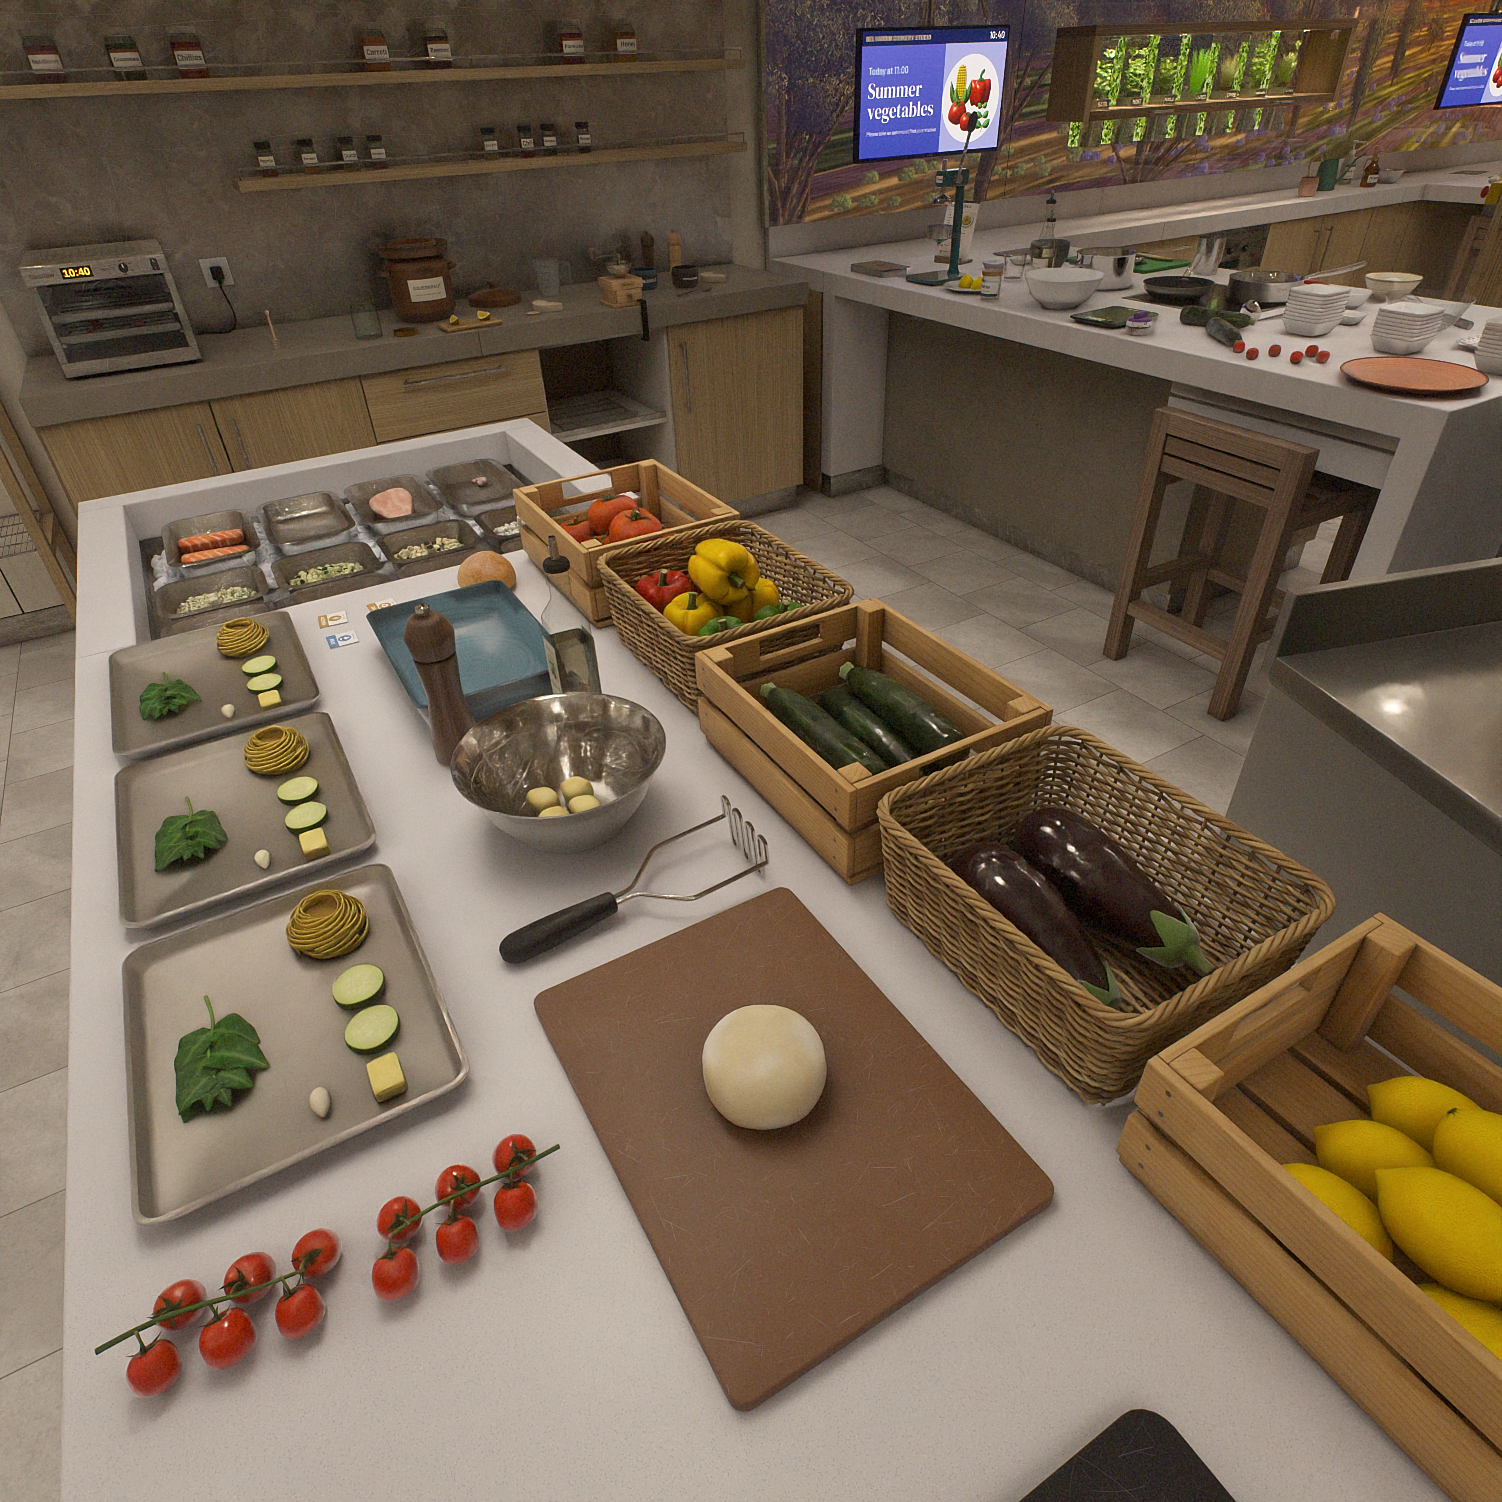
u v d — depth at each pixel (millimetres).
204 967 859
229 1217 669
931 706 1007
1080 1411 554
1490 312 2763
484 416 3251
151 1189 681
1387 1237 572
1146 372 2645
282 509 1973
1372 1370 523
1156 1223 642
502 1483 536
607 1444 549
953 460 3864
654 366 3600
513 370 3224
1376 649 1376
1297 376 2295
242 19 2864
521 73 3133
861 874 914
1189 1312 595
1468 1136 580
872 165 4089
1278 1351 576
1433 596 1372
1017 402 3463
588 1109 714
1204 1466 515
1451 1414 493
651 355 3592
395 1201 642
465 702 1081
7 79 2679
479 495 2053
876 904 896
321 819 1015
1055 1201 657
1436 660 1345
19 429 3089
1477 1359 461
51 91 2603
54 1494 1305
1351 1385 540
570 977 837
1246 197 5170
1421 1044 697
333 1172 694
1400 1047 713
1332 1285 528
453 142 3292
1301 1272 553
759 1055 683
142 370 2798
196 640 1369
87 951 885
